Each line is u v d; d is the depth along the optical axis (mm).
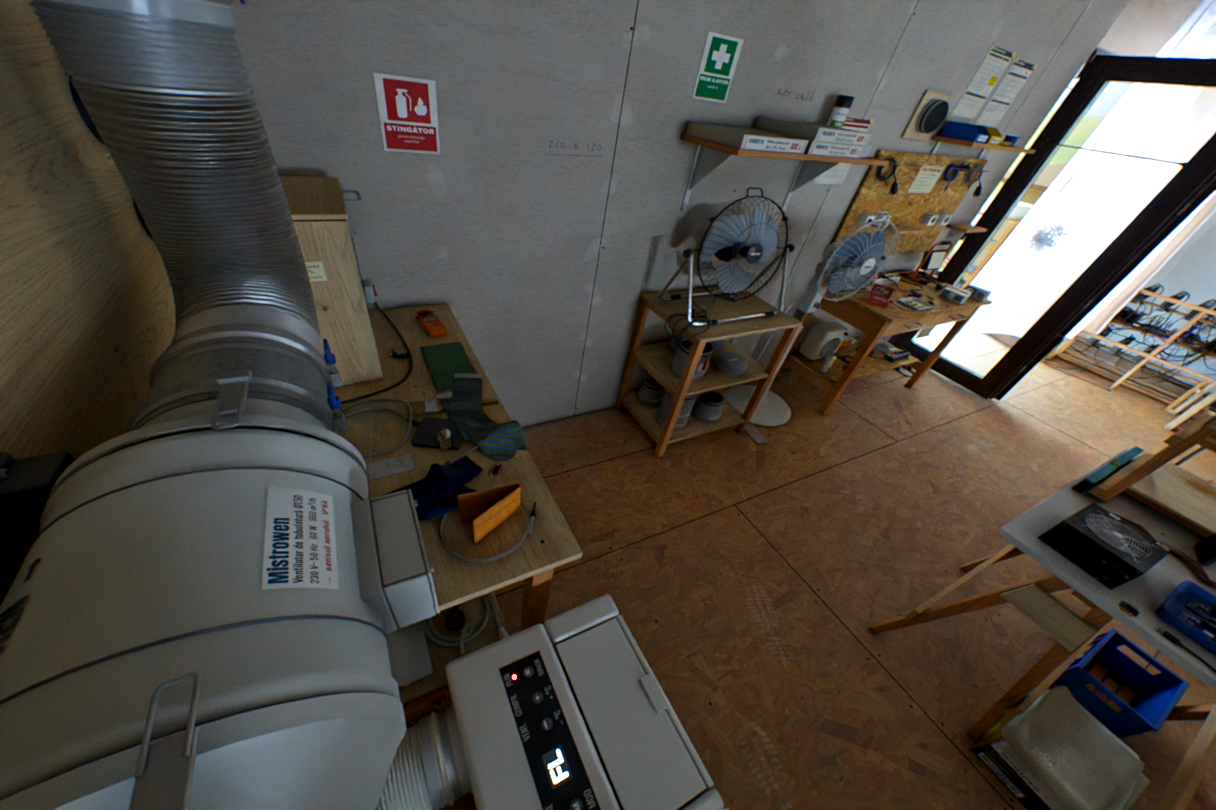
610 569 1683
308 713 216
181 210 497
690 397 2111
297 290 593
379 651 287
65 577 240
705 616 1578
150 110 436
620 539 1798
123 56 407
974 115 2239
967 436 2701
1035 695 1244
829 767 1261
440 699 755
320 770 212
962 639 1626
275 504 300
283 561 272
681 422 2221
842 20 1592
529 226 1578
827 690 1427
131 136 448
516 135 1365
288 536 287
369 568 316
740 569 1752
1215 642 902
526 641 819
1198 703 1539
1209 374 3448
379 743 246
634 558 1734
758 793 1195
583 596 1584
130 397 520
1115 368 3818
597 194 1613
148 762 173
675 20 1351
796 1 1475
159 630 220
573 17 1233
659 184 1699
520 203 1509
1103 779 1159
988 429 2793
